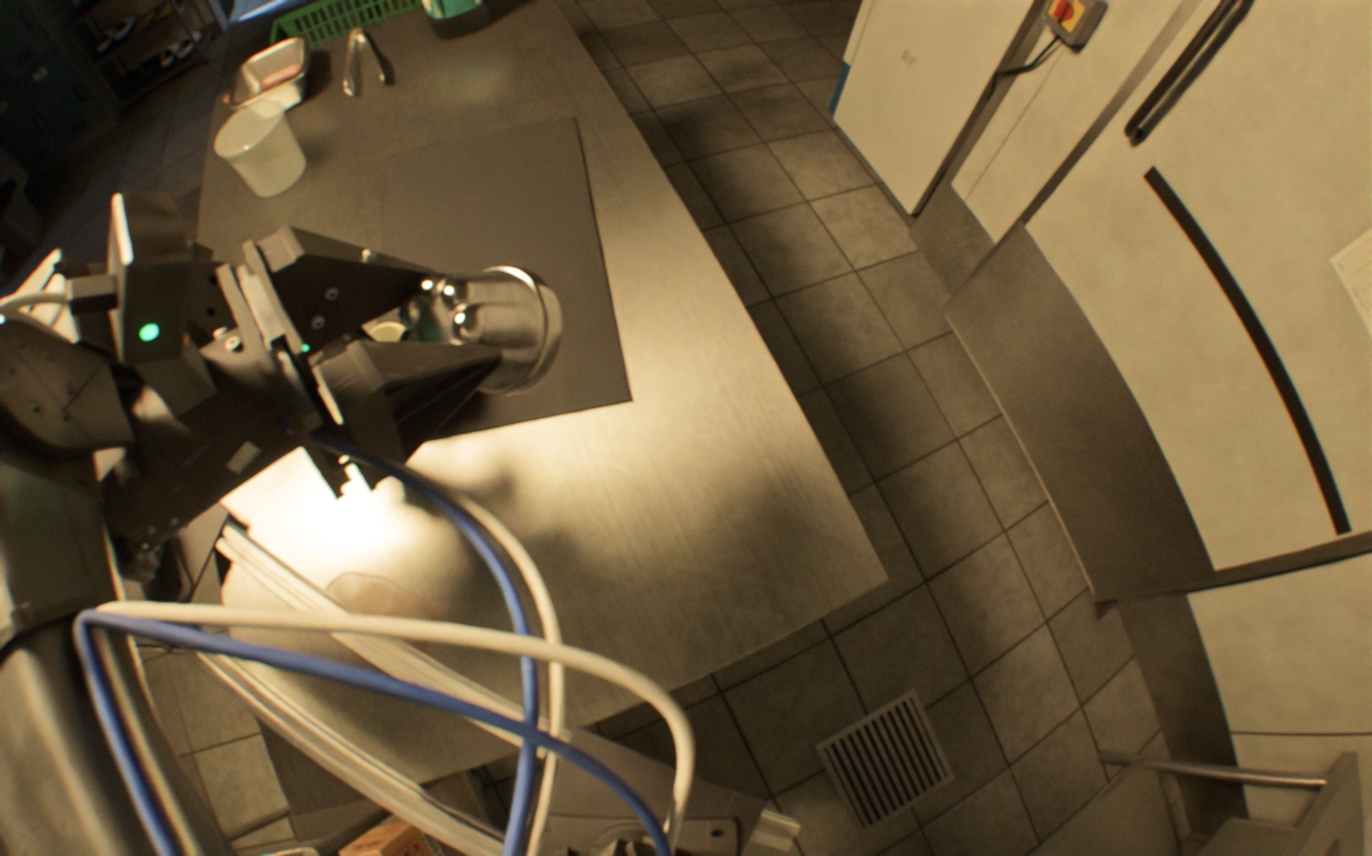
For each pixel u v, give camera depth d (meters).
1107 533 1.309
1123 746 1.279
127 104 1.864
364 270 0.249
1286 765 0.807
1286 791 0.794
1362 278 0.490
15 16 0.927
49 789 0.053
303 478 0.554
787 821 0.454
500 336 0.287
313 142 0.725
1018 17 1.032
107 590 0.098
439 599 0.528
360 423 0.199
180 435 0.166
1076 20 0.836
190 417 0.169
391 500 0.557
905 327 1.690
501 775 1.187
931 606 1.407
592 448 0.594
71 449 0.103
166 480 0.163
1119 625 1.413
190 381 0.161
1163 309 0.948
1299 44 0.428
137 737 0.071
